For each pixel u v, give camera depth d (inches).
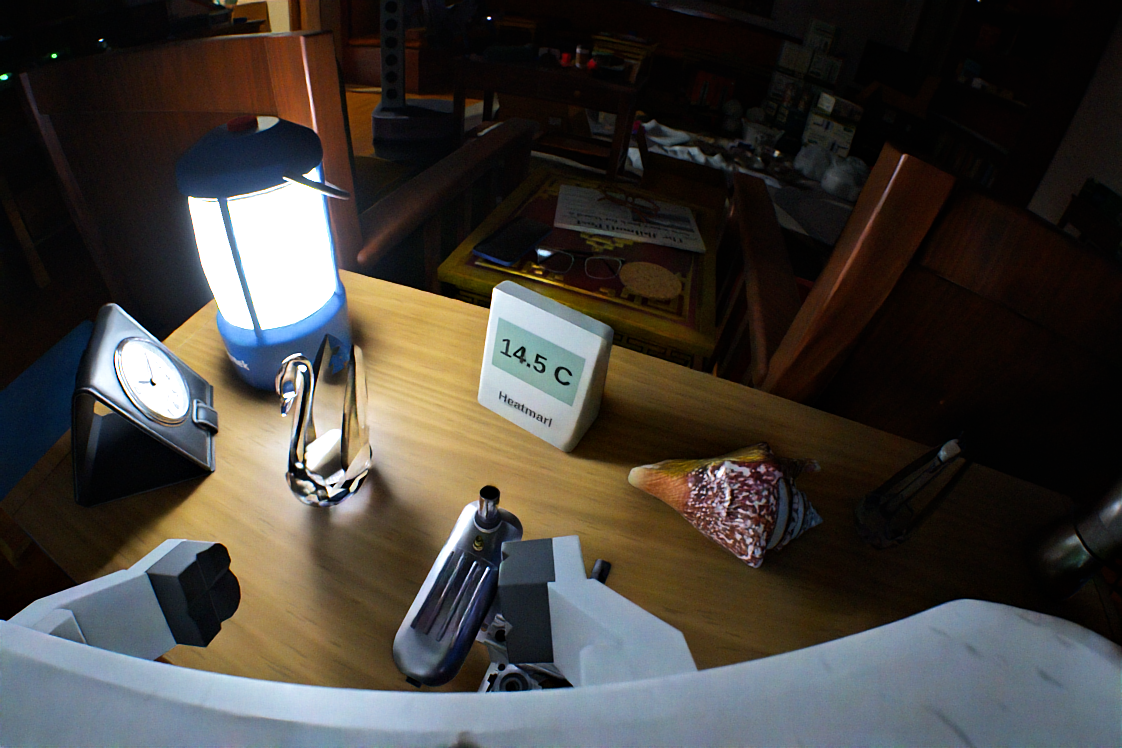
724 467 9.45
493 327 11.23
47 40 50.99
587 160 85.67
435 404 12.48
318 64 14.17
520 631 2.96
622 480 11.38
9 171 48.94
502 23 166.30
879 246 12.02
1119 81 50.69
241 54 14.22
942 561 10.07
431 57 142.46
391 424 11.83
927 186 10.25
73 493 8.76
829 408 18.03
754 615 9.05
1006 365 13.33
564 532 10.22
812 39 134.55
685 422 12.97
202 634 3.02
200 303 28.69
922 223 10.98
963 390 14.85
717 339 34.24
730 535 9.11
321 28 125.75
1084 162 63.54
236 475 10.09
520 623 2.94
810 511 9.42
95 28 58.92
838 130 125.55
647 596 9.28
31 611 2.10
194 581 3.08
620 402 13.26
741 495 9.05
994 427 15.27
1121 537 7.19
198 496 9.51
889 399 16.57
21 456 19.07
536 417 11.79
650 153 89.69
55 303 51.34
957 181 9.78
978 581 9.58
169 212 22.93
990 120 99.04
